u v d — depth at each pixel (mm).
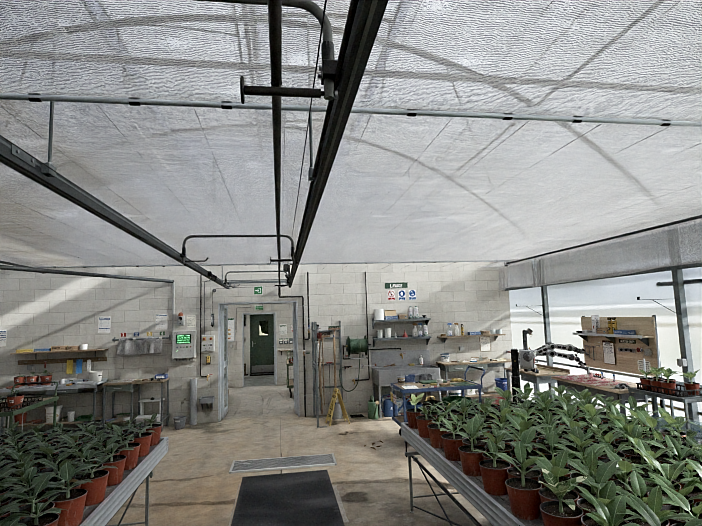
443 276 9472
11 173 2797
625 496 1987
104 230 4556
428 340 9156
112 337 8350
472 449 3151
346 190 3415
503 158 2802
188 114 2090
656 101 2052
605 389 5684
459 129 2358
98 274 7095
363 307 9136
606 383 5991
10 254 5887
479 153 2714
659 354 5610
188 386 8456
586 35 1557
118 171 2814
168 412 8321
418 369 8552
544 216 4561
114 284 8459
